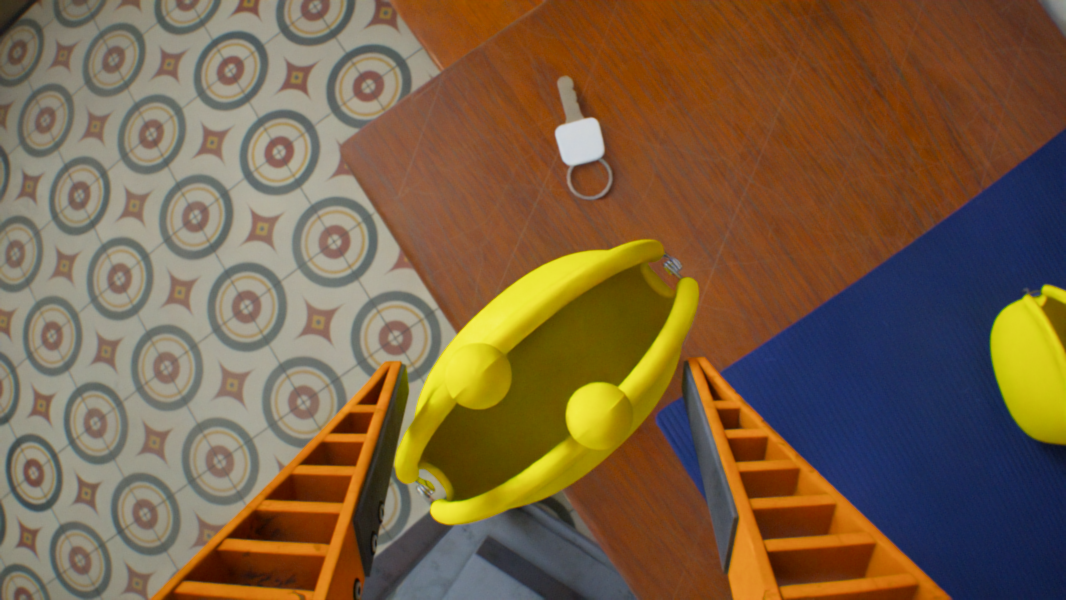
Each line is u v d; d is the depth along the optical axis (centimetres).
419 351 128.3
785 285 41.9
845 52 42.7
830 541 12.0
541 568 101.2
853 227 41.8
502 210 44.1
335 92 134.5
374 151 45.3
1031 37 41.5
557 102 44.4
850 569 12.2
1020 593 38.1
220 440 130.9
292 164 134.1
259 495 13.4
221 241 134.3
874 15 42.7
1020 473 38.9
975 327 40.0
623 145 43.7
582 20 44.7
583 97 44.2
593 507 41.9
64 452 134.4
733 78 43.3
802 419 40.7
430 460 21.2
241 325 132.4
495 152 44.5
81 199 138.9
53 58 143.1
